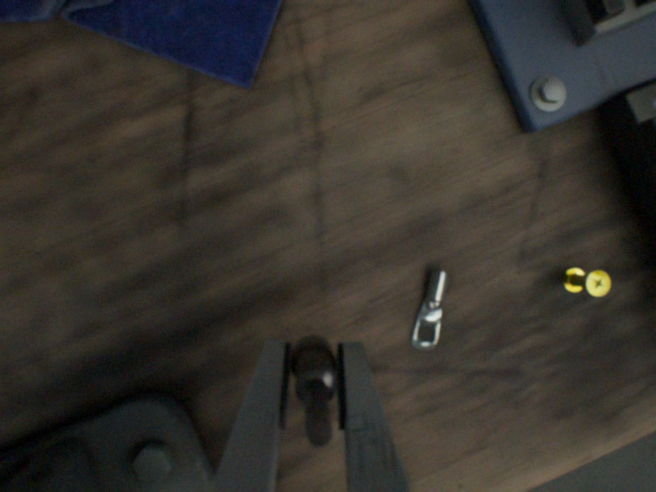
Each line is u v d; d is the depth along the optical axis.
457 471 0.250
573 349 0.251
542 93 0.232
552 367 0.251
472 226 0.249
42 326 0.240
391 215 0.247
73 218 0.241
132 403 0.229
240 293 0.244
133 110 0.241
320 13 0.245
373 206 0.247
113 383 0.242
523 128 0.250
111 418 0.228
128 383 0.242
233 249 0.244
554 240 0.251
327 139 0.245
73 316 0.241
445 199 0.248
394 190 0.247
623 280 0.252
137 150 0.242
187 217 0.243
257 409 0.142
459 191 0.248
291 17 0.244
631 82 0.239
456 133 0.248
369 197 0.247
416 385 0.248
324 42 0.245
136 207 0.242
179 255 0.243
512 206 0.250
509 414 0.250
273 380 0.154
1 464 0.204
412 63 0.247
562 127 0.250
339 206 0.246
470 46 0.248
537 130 0.240
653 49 0.240
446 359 0.249
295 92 0.245
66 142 0.240
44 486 0.189
